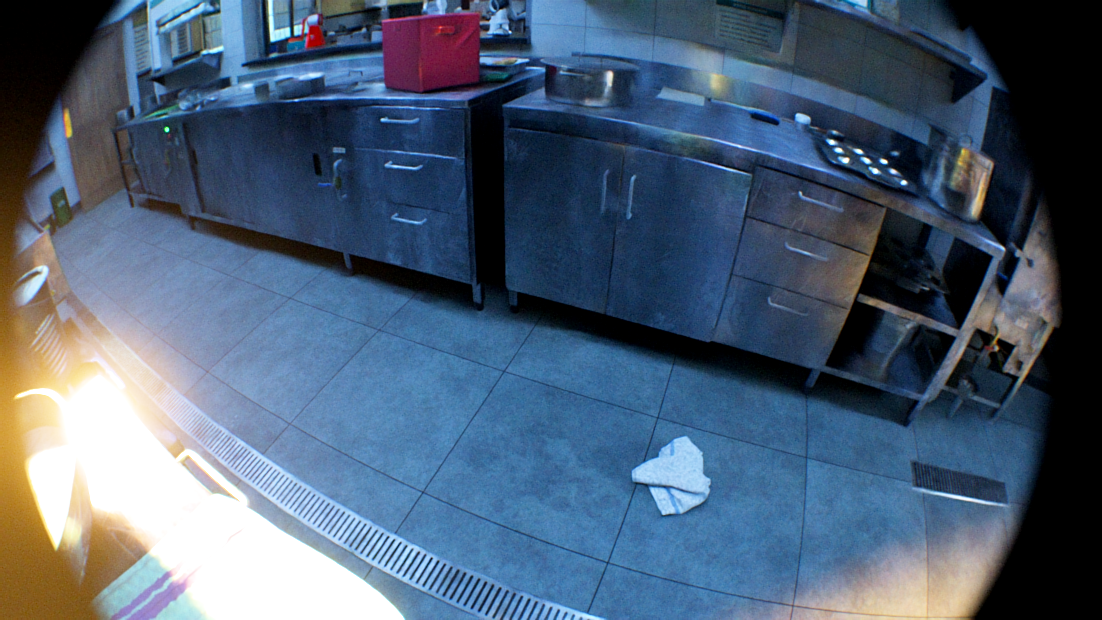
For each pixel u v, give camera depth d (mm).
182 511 331
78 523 216
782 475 1361
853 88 1447
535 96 1546
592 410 1597
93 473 333
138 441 383
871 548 1095
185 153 2207
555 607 1058
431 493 1325
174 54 4057
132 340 1771
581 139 1405
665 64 1735
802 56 1479
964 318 1142
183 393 1545
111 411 408
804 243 1290
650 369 1755
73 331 875
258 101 1780
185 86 2894
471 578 1119
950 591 877
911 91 1308
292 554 320
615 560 1168
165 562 281
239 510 347
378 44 2126
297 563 313
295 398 1582
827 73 1469
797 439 1474
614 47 1795
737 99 1697
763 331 1521
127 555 276
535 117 1416
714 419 1561
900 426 1478
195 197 2399
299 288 2122
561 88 1435
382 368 1725
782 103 1619
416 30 1372
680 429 1530
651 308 1658
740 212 1331
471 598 1071
